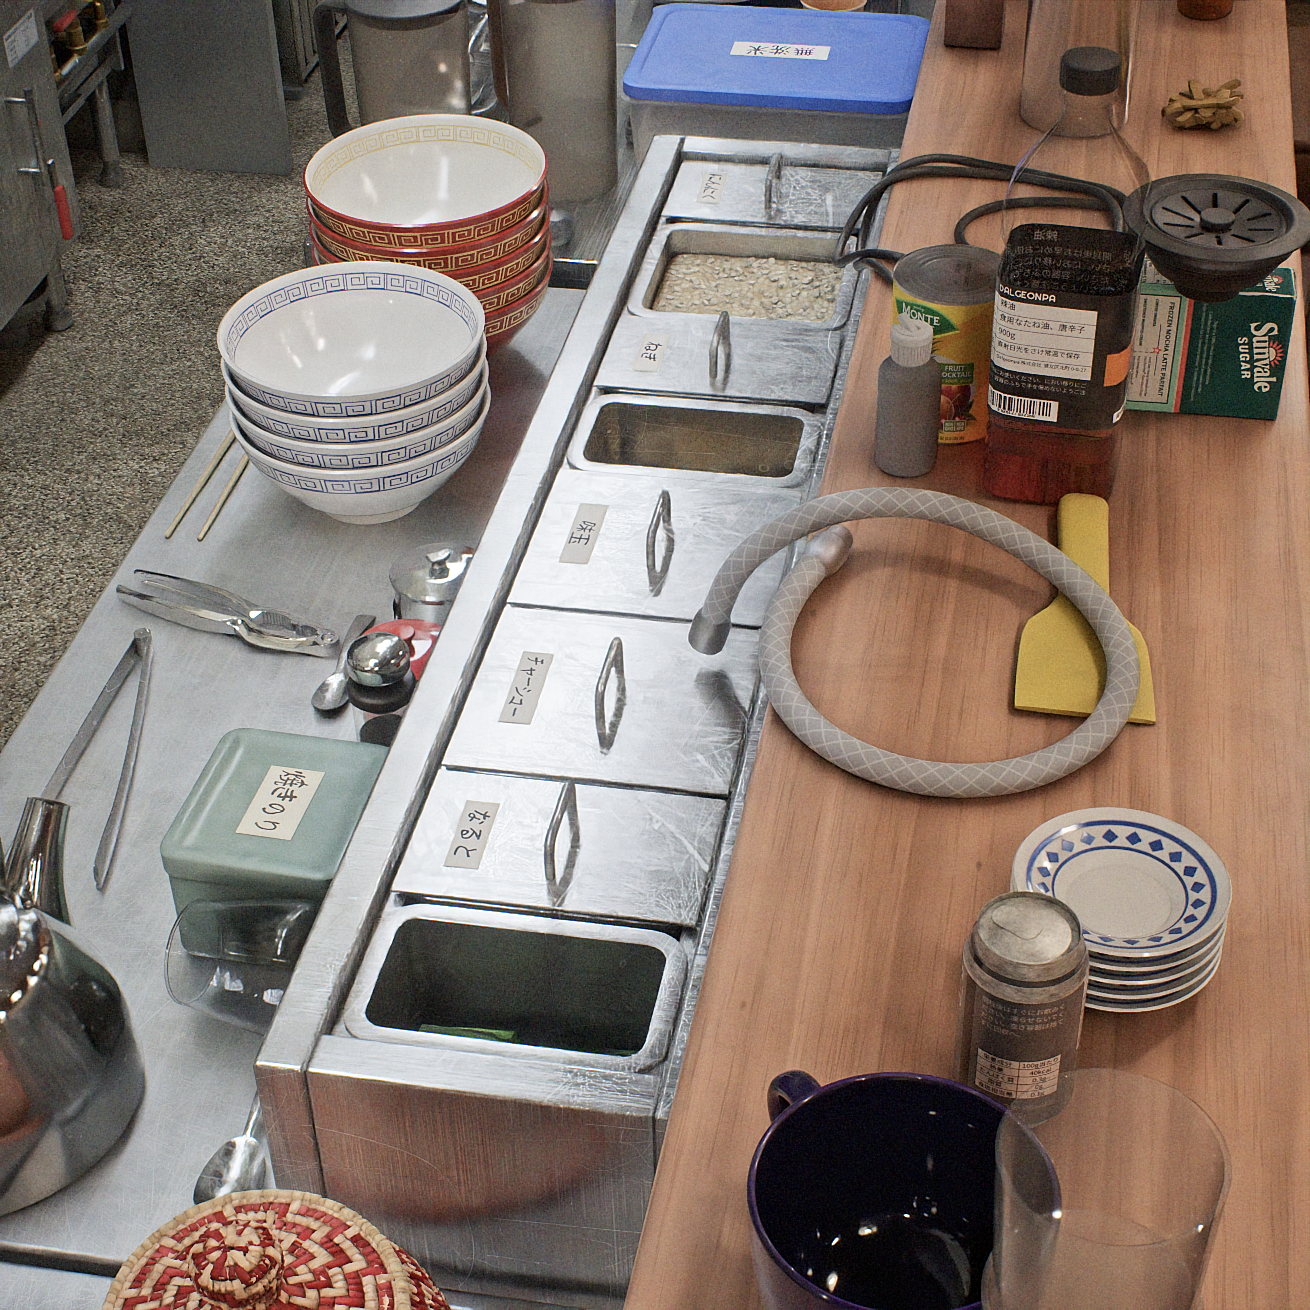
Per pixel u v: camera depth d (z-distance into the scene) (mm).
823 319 1828
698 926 1272
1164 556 1367
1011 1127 925
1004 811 1193
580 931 1265
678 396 1703
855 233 1903
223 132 4114
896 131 2150
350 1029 1212
